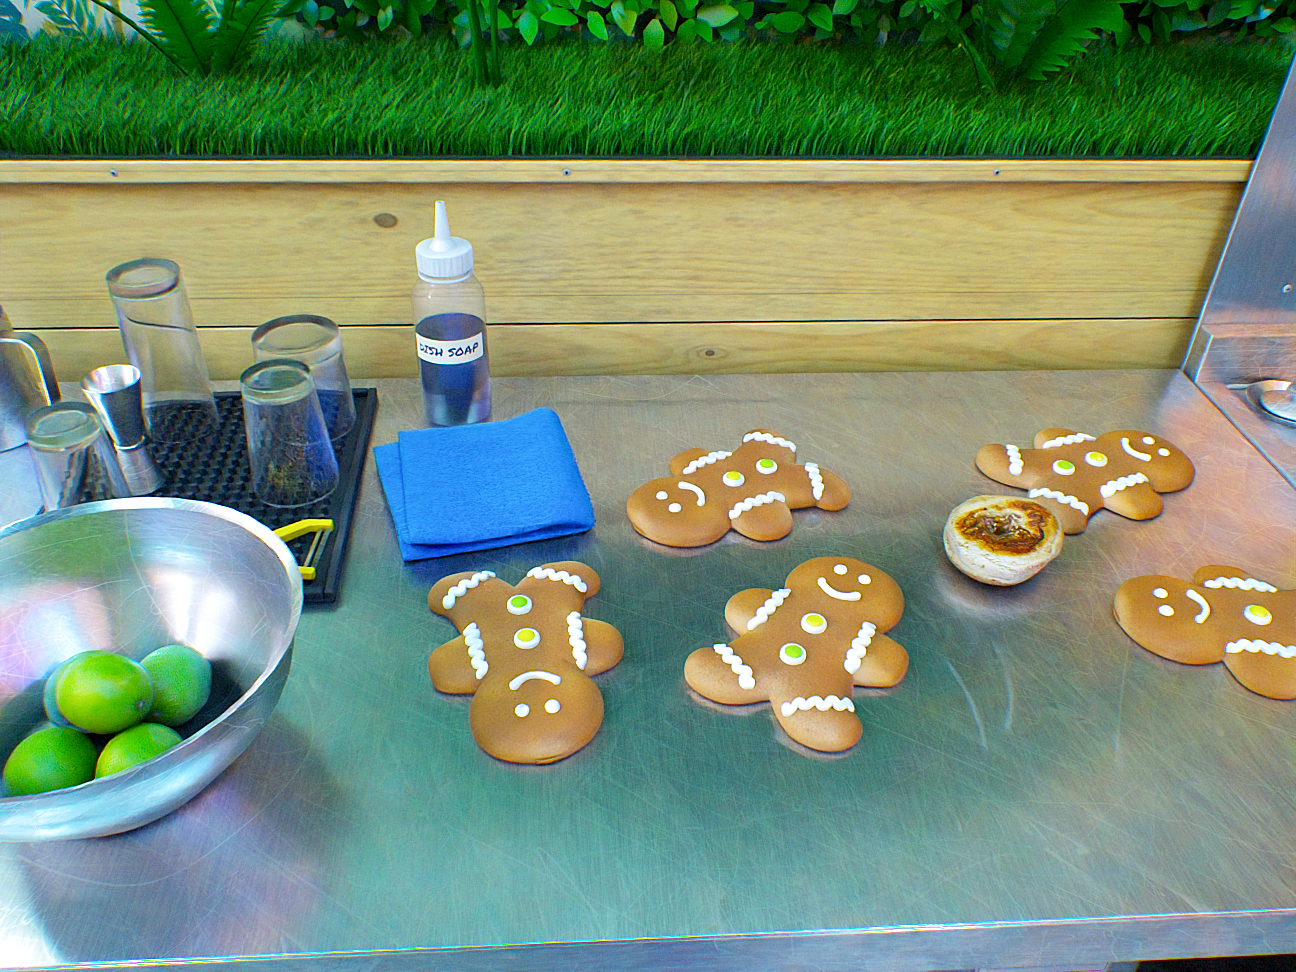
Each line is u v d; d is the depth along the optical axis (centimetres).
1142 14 121.8
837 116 104.1
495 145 98.4
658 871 62.5
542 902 60.8
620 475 95.0
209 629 73.6
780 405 105.2
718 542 87.6
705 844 64.1
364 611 80.0
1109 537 89.2
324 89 105.3
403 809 65.7
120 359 107.5
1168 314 111.7
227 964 57.9
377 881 61.6
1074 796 67.5
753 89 107.5
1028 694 74.6
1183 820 66.2
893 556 86.6
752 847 64.0
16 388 95.0
